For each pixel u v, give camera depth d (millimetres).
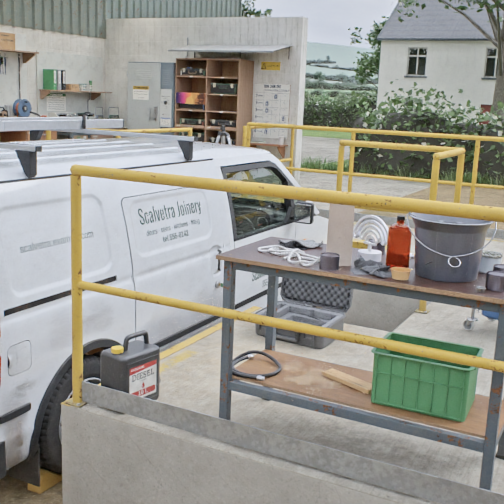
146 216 4327
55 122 4942
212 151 5228
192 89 11476
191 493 3145
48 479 3826
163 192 4499
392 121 20484
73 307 3317
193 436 3149
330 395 2992
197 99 10945
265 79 10884
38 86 10888
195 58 10850
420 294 2671
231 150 5462
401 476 2726
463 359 2528
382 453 3069
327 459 2860
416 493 2709
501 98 28950
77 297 3306
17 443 3496
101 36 12020
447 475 2909
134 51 11874
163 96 11172
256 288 5595
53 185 3700
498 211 2390
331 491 2822
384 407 2897
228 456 3021
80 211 3238
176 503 3193
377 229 2986
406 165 20108
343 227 2900
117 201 4105
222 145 5633
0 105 10291
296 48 10577
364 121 20842
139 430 3222
